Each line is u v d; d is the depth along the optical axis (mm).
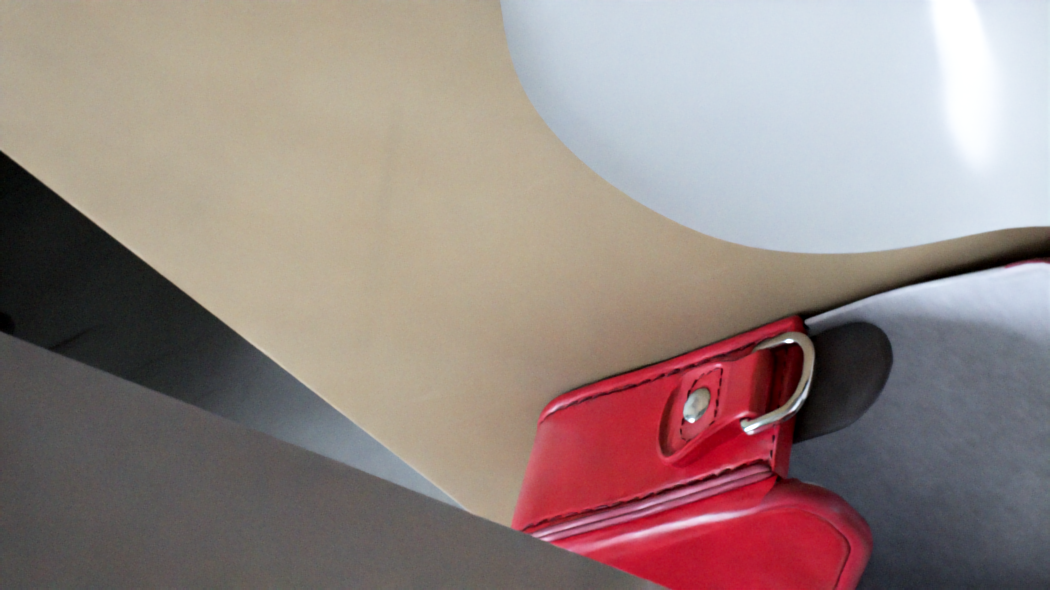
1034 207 361
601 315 483
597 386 497
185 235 491
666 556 470
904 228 378
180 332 1249
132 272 1324
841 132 383
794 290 464
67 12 446
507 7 399
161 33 445
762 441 456
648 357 490
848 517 447
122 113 465
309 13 432
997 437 480
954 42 367
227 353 1203
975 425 479
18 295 1417
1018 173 363
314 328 507
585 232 463
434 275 484
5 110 472
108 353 1297
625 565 476
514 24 400
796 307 468
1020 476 488
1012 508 498
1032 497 493
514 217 465
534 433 519
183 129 465
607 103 400
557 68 401
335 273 490
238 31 440
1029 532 503
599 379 499
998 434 479
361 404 525
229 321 511
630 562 475
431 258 480
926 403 476
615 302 478
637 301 477
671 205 396
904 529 512
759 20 385
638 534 470
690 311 475
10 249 1458
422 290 489
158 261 500
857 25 377
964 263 447
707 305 473
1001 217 367
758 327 473
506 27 400
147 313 1287
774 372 463
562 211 460
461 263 479
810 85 384
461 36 429
